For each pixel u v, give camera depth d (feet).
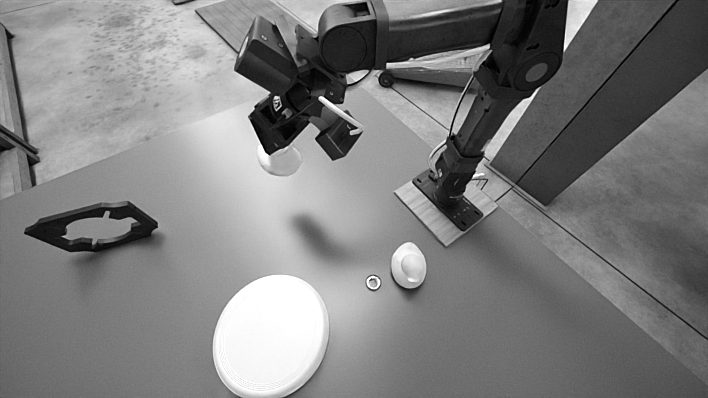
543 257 2.045
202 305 1.837
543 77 1.183
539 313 1.831
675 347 3.917
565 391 1.601
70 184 2.358
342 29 0.987
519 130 4.752
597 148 3.939
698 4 2.617
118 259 2.003
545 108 4.220
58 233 1.760
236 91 6.937
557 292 1.907
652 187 5.444
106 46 7.996
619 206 5.195
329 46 1.033
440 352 1.702
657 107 3.216
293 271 1.968
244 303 1.763
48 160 5.659
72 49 7.893
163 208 2.239
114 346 1.701
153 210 2.228
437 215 2.189
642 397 1.589
